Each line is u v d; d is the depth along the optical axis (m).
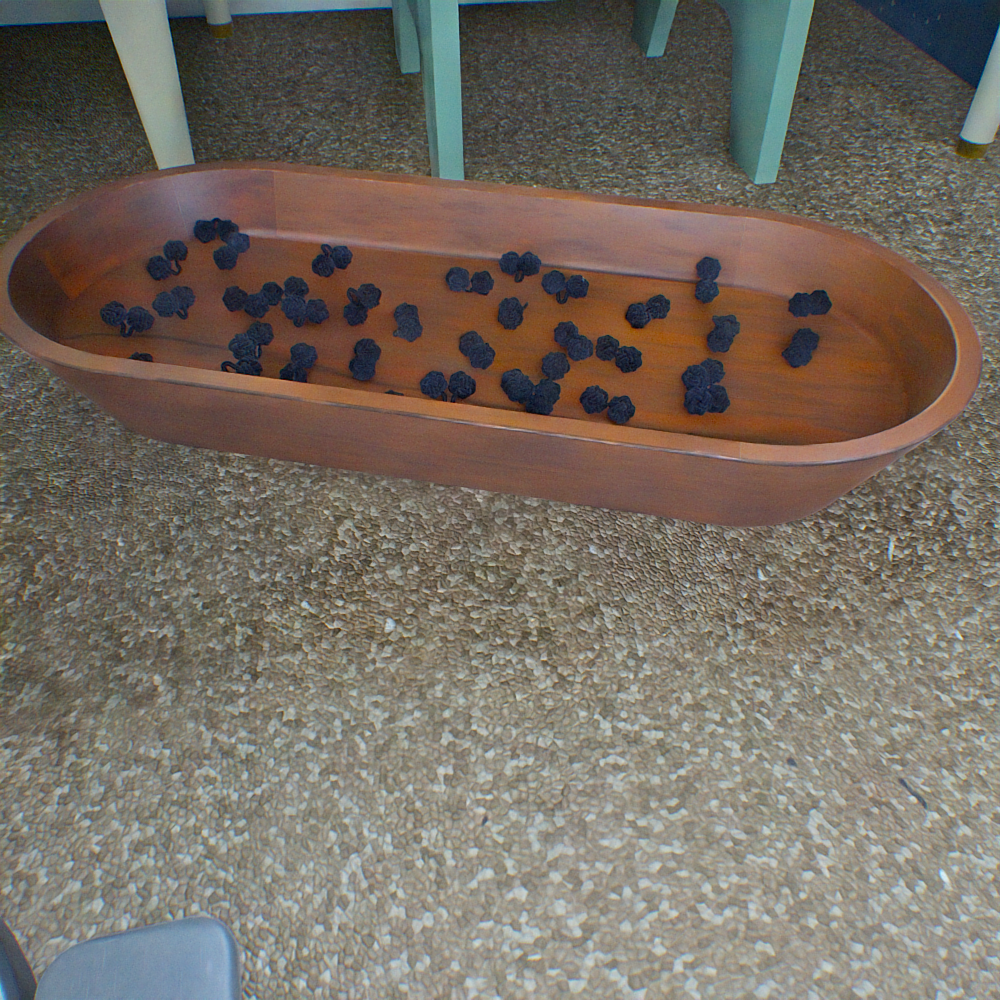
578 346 0.415
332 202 0.495
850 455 0.326
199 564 0.377
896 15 0.853
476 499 0.405
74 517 0.396
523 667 0.340
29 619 0.356
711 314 0.454
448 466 0.387
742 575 0.373
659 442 0.331
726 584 0.369
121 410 0.402
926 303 0.405
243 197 0.501
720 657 0.343
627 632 0.352
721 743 0.317
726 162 0.654
